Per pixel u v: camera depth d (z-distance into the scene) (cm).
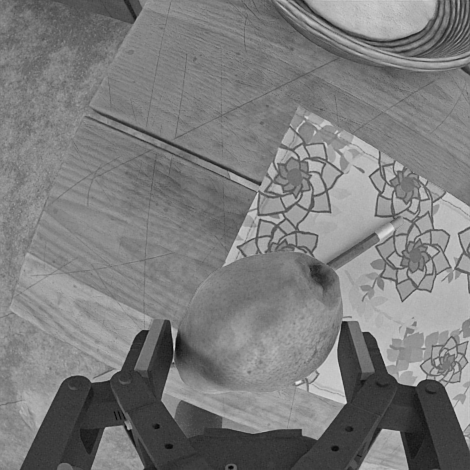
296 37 26.2
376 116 26.5
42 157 104.8
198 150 26.9
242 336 14.2
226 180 27.0
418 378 27.5
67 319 27.8
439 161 26.6
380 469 109.0
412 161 26.6
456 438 9.7
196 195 27.1
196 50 26.4
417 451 11.5
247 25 26.2
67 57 102.9
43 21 102.2
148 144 26.9
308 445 10.7
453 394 27.6
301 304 14.3
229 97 26.6
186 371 17.5
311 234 27.0
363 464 108.9
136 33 26.4
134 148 26.9
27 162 105.0
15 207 105.8
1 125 104.4
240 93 26.6
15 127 104.4
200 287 16.3
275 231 27.0
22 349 108.5
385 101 26.4
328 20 25.0
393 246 26.9
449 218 26.7
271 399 27.9
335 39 20.3
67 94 103.6
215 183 27.0
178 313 27.6
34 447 10.2
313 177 26.8
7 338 108.4
